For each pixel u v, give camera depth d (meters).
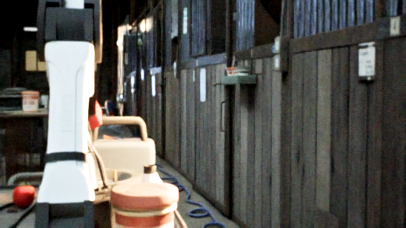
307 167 3.011
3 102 6.632
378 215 2.189
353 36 2.486
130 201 0.807
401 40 2.033
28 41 24.049
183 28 6.641
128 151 1.361
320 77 2.843
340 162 2.633
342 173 2.613
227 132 4.461
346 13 3.389
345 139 2.581
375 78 2.206
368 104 2.386
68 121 0.600
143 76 10.360
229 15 4.420
